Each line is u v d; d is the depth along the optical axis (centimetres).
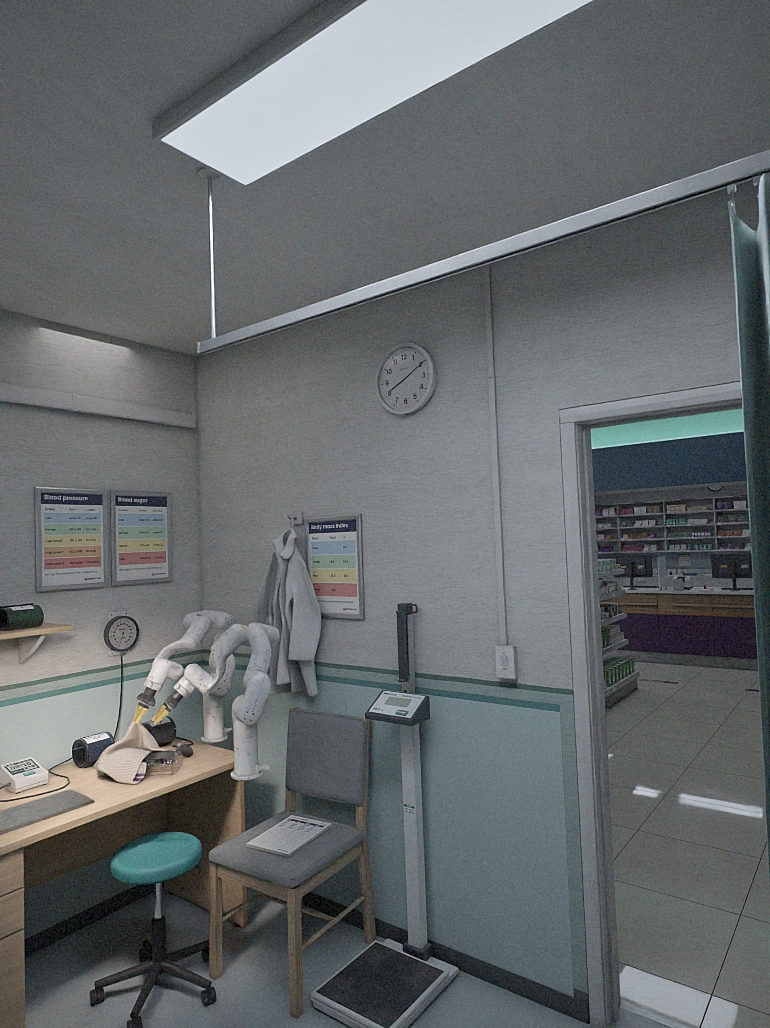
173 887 314.7
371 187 194.1
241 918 285.2
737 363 198.7
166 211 203.5
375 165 182.9
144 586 325.1
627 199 112.8
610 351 221.9
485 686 248.4
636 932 272.5
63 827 222.9
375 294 145.7
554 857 230.9
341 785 276.1
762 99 160.8
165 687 331.1
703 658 798.1
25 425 284.0
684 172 192.3
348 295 150.5
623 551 1211.2
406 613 261.2
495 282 248.5
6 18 128.3
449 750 257.4
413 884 257.1
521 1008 231.0
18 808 234.8
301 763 289.1
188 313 292.2
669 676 752.2
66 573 293.9
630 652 850.3
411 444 270.7
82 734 295.9
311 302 284.4
